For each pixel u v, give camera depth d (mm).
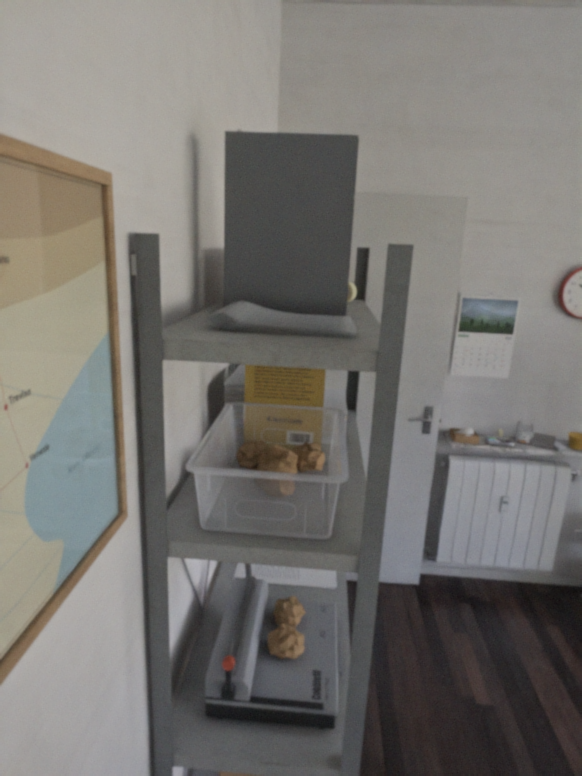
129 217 717
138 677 880
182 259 990
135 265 727
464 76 2331
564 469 2687
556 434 2746
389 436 761
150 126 777
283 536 869
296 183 987
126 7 666
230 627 1146
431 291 2464
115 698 777
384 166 2455
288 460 1047
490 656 2418
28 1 459
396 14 2286
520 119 2361
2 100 431
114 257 640
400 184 2471
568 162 2394
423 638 2511
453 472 2721
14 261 450
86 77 572
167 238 891
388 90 2368
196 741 990
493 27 2272
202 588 1365
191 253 1052
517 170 2418
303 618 1257
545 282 2543
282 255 1025
